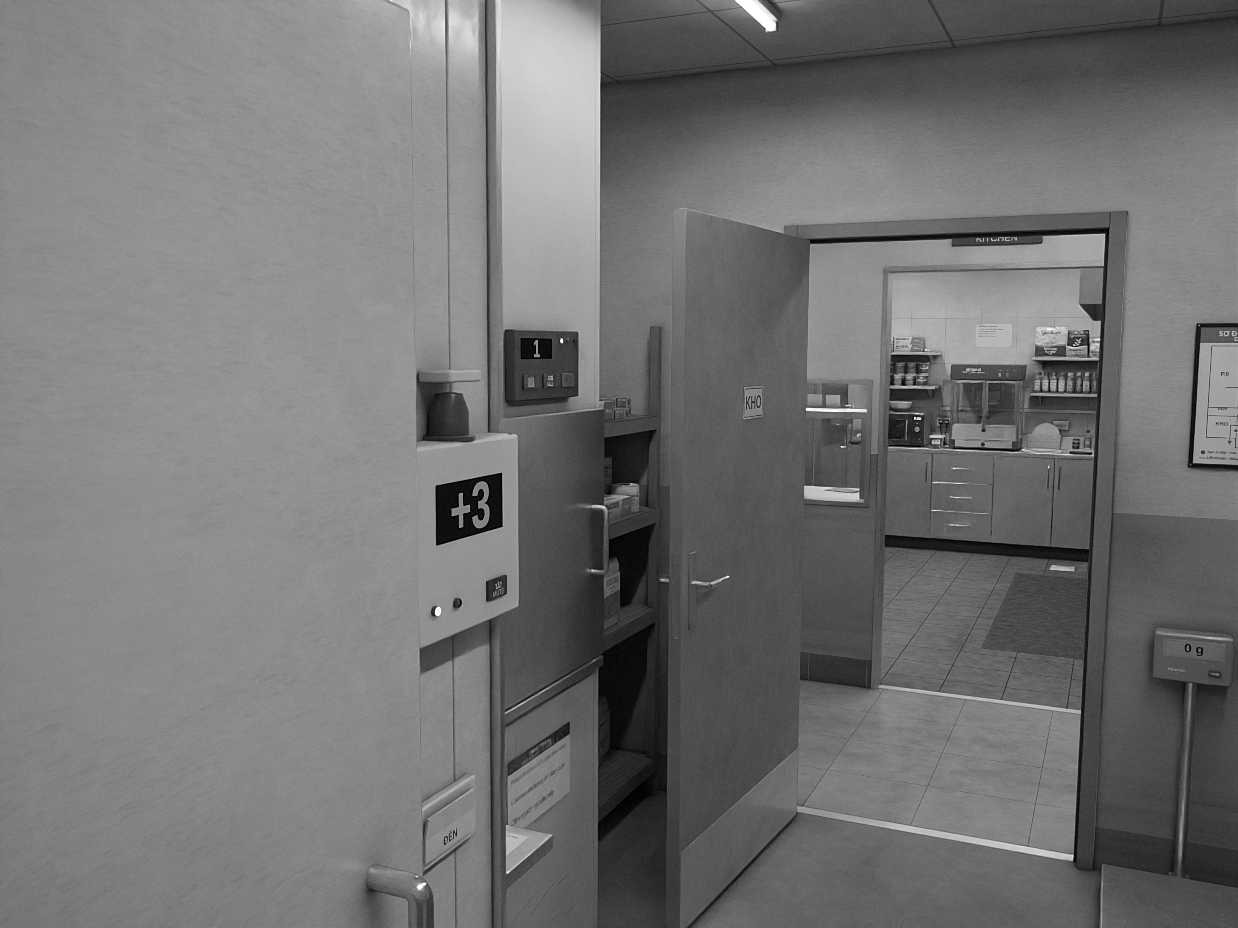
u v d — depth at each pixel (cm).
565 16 280.8
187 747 76.9
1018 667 601.7
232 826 81.3
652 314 413.8
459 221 118.7
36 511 65.2
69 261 66.4
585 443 298.0
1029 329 954.8
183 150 74.0
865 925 331.1
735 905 342.6
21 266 63.6
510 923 277.5
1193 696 342.9
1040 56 350.6
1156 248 342.2
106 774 70.7
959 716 520.6
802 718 516.8
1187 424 343.2
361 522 93.6
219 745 79.7
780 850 380.4
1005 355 964.9
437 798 118.4
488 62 122.2
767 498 362.9
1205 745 349.7
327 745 90.9
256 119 80.1
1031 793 430.4
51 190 65.1
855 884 356.5
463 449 113.3
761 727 370.0
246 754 82.3
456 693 122.8
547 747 290.8
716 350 321.1
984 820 405.5
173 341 74.0
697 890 330.8
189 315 75.2
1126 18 328.8
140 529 72.3
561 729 297.8
